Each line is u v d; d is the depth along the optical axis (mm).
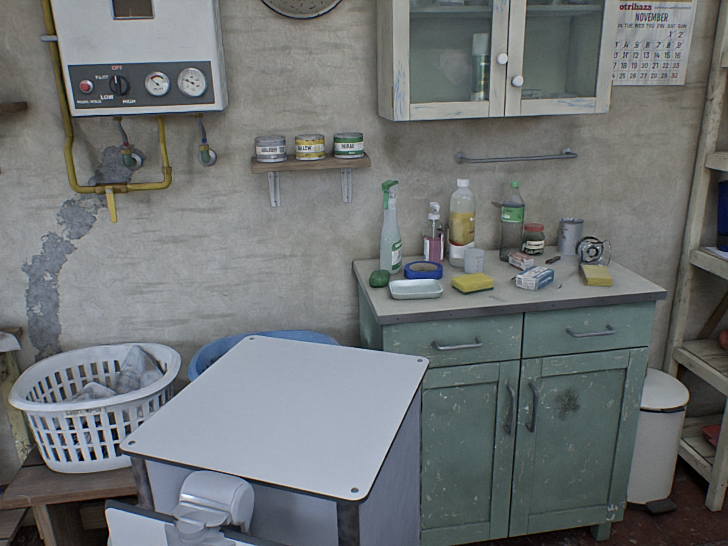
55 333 1779
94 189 1594
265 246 1791
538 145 1818
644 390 1888
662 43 1767
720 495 1931
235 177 1710
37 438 1513
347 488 840
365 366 1186
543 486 1704
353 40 1637
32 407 1435
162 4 1325
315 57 1636
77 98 1357
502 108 1522
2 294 1717
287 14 1584
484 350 1514
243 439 960
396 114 1486
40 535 1910
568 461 1688
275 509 893
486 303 1471
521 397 1580
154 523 841
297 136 1607
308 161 1577
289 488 848
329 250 1826
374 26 1633
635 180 1907
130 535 869
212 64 1382
